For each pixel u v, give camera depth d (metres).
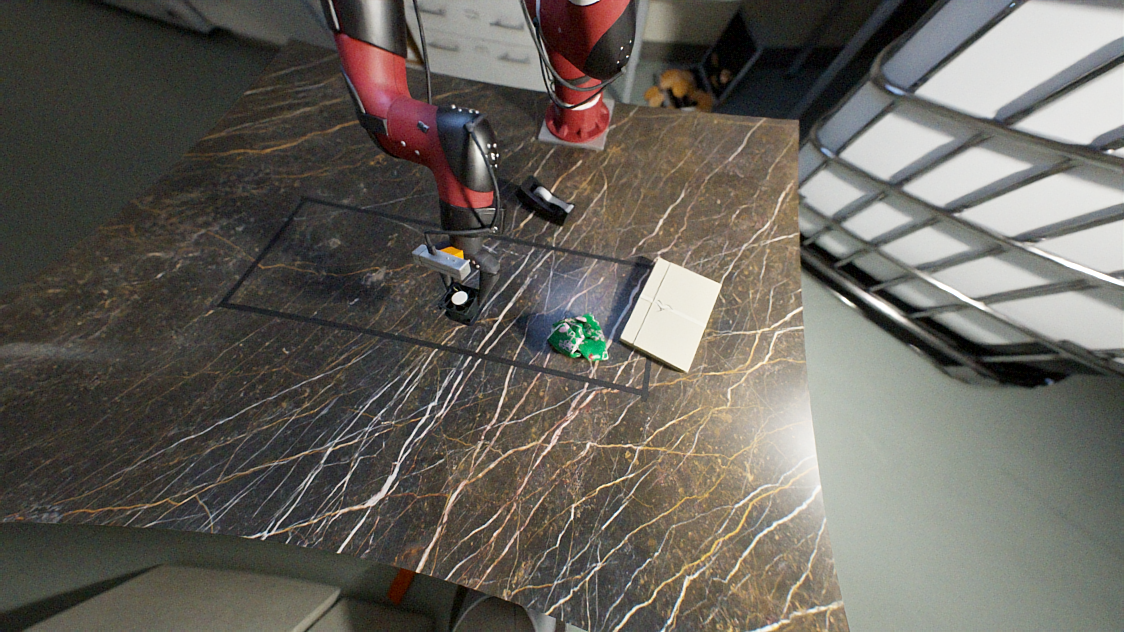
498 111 0.977
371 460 0.621
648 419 0.632
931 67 0.950
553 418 0.638
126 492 0.627
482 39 1.736
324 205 0.854
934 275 1.219
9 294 0.771
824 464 1.278
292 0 1.872
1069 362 1.163
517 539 0.567
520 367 0.678
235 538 1.257
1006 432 1.328
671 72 2.038
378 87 0.408
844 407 1.353
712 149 0.896
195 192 0.870
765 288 0.733
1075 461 1.302
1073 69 0.846
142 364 0.708
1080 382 1.394
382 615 1.124
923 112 0.998
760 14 1.933
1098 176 0.907
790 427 0.623
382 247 0.802
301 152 0.923
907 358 1.424
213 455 0.639
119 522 0.612
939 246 1.156
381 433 0.637
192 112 2.066
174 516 0.609
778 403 0.639
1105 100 0.848
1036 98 0.887
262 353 0.707
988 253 1.076
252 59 2.247
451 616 0.988
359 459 0.622
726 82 1.896
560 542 0.563
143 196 0.864
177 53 2.239
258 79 1.026
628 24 0.517
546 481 0.597
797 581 0.545
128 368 0.706
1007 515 1.240
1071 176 0.925
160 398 0.681
